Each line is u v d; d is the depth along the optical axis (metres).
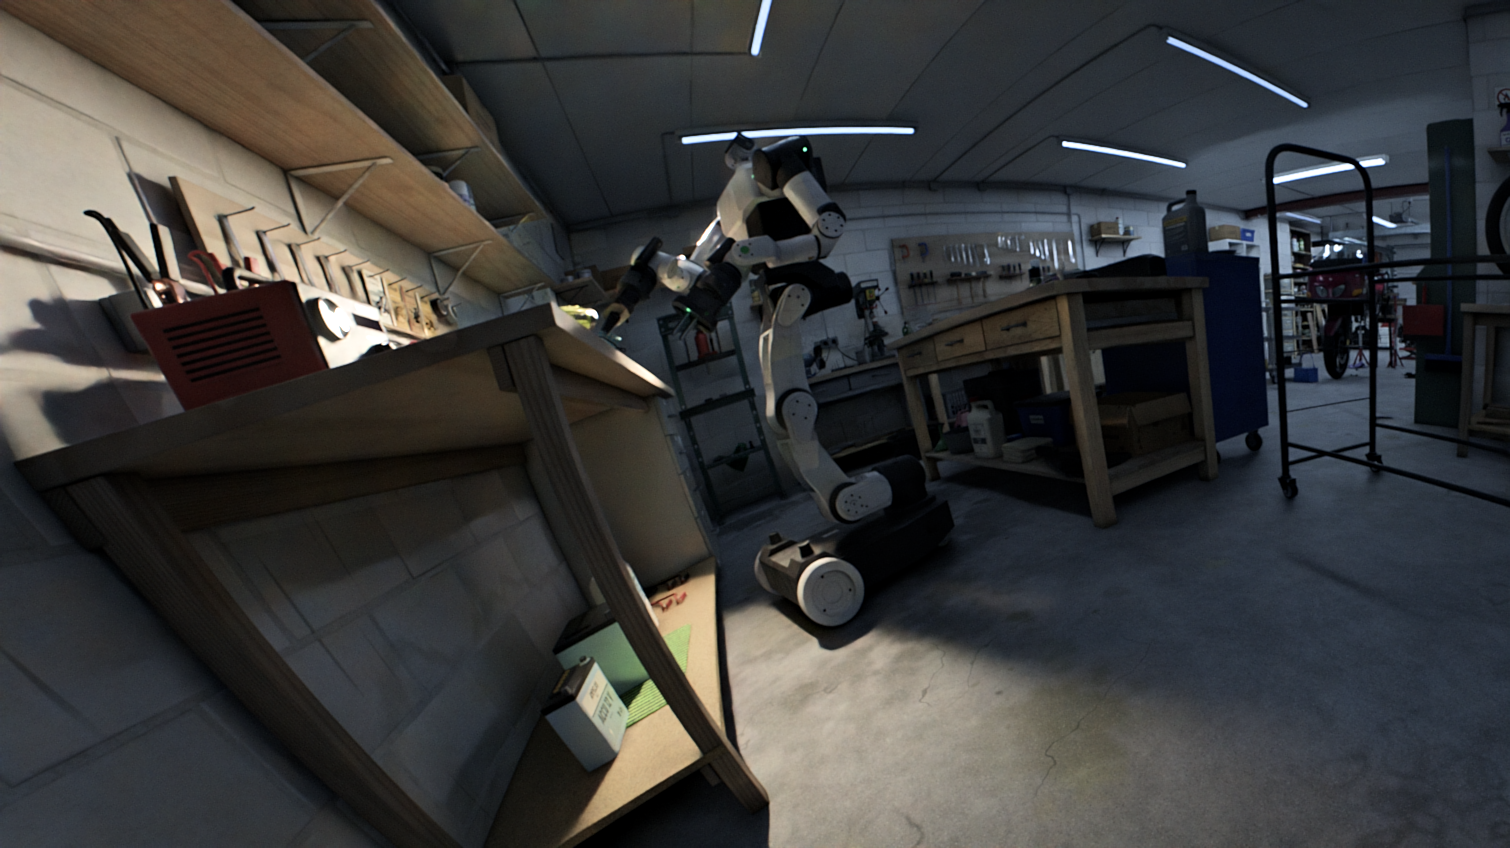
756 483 3.038
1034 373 2.495
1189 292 1.793
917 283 3.586
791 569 1.185
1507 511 1.685
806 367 2.861
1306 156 4.282
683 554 1.390
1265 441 2.752
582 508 0.387
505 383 0.263
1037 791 0.757
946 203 3.599
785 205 0.932
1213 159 4.245
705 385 2.526
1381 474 2.113
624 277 0.650
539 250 1.004
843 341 3.323
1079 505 2.011
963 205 3.729
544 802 0.408
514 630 0.602
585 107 0.759
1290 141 3.837
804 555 1.198
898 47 1.480
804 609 1.154
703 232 2.139
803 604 1.143
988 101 2.317
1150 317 1.746
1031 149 3.256
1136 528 1.738
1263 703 0.930
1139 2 1.610
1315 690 0.952
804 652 1.137
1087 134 3.214
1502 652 1.002
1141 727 0.888
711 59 0.965
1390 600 1.219
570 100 0.679
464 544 0.472
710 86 1.112
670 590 1.219
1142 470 1.844
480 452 0.559
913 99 2.012
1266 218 7.093
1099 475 1.678
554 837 0.362
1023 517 1.944
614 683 0.679
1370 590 1.268
